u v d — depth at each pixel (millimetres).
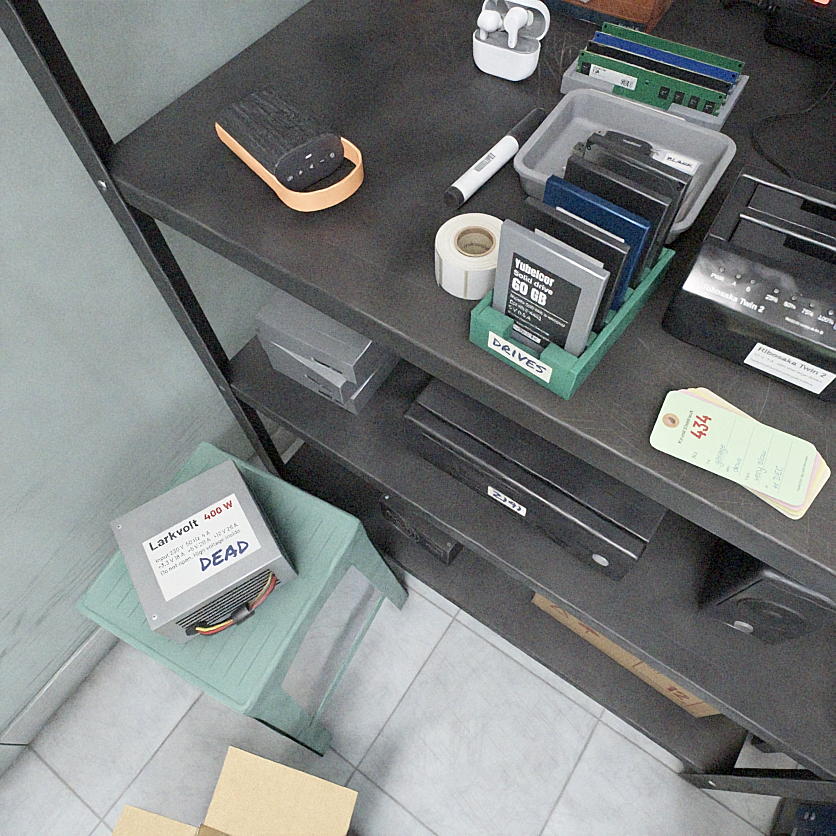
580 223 359
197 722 1080
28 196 612
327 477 1167
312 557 756
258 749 1057
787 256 394
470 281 449
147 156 558
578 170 387
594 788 1015
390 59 618
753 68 593
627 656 936
